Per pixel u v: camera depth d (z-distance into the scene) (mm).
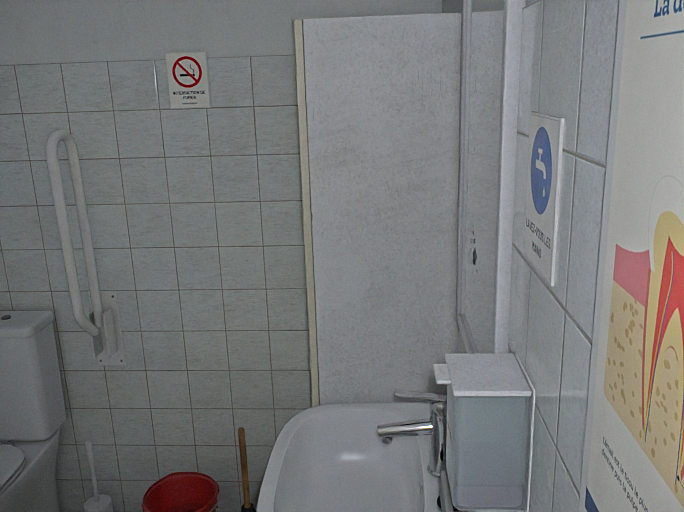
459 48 1343
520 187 806
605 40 493
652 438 396
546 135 661
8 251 2162
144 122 2015
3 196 2110
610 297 466
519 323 824
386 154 1412
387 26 1340
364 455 1469
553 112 646
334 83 1378
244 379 2238
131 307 2190
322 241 1475
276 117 1986
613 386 462
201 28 1933
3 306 2219
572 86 580
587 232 543
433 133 1393
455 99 1371
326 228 1466
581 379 566
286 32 1921
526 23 760
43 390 2130
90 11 1940
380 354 1543
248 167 2034
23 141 2056
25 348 2063
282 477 1260
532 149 724
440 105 1376
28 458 2078
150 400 2284
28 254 2161
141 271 2152
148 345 2225
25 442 2173
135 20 1939
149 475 2370
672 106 362
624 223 437
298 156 2014
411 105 1380
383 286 1495
